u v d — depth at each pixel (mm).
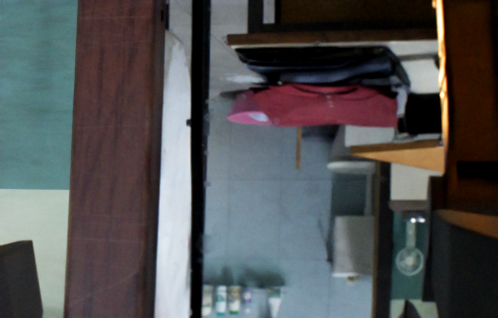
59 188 503
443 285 133
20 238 505
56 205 502
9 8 525
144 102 446
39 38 517
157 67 453
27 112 514
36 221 504
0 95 519
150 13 452
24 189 508
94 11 460
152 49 450
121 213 442
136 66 450
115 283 438
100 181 447
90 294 441
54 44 514
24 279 144
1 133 516
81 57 458
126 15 455
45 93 512
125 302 436
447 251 129
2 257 135
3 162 514
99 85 454
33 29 519
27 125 513
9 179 511
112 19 456
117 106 450
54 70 512
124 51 452
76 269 445
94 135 451
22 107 515
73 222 448
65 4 516
